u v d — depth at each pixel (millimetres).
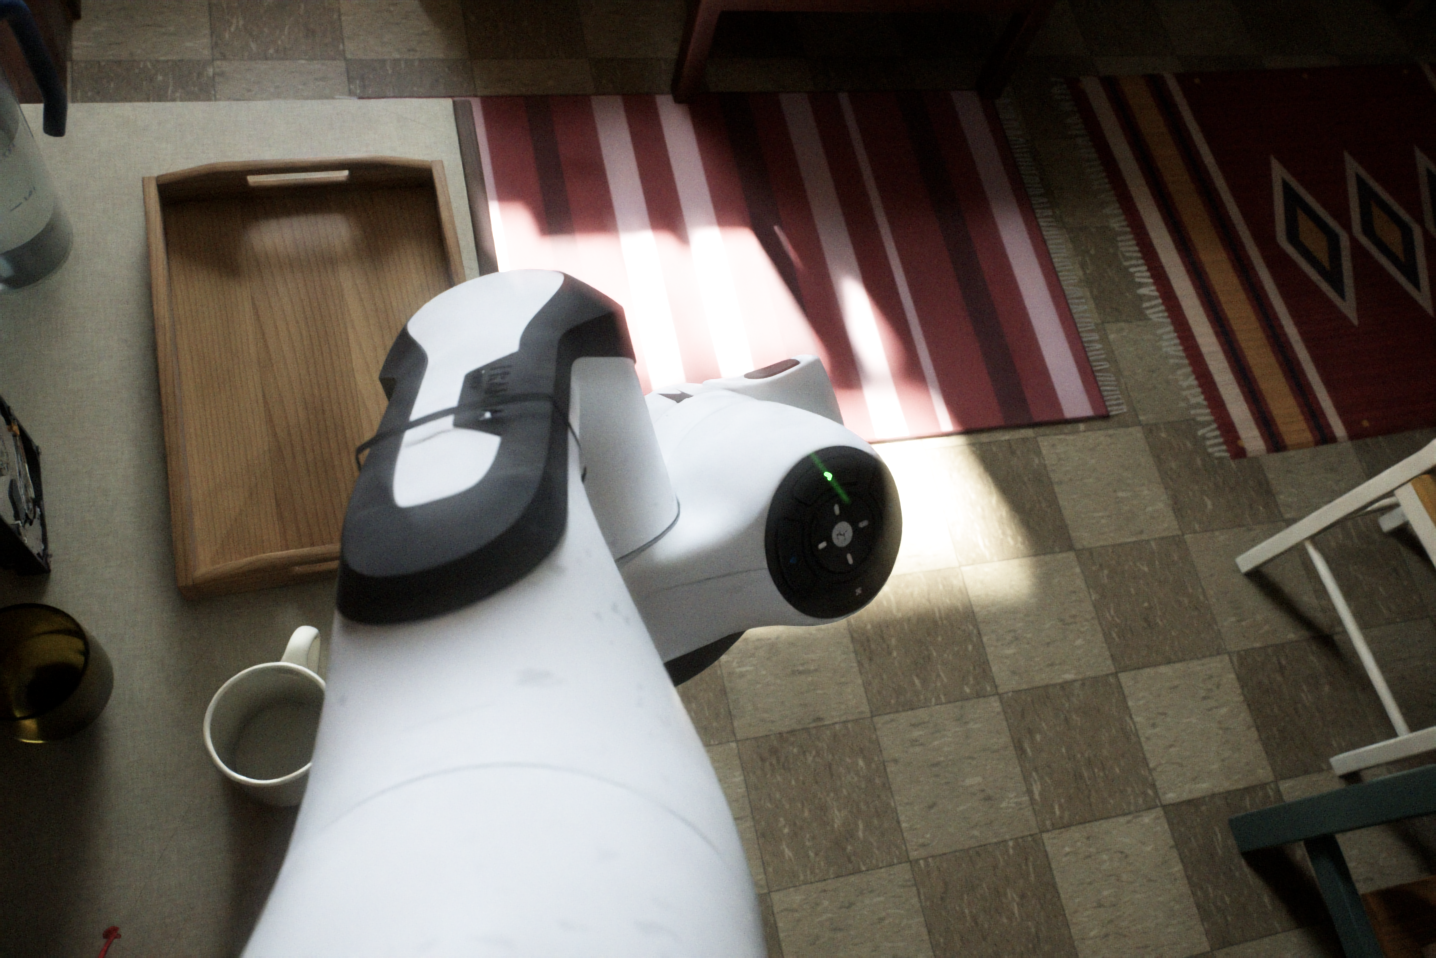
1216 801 1967
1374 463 2345
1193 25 2771
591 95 2278
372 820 228
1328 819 1736
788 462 450
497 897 200
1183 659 2064
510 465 313
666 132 2281
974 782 1886
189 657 841
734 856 256
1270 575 2178
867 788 1843
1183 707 2025
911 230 2317
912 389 2163
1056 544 2103
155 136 1007
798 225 2260
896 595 1991
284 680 785
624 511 456
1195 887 1897
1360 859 1982
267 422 916
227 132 1025
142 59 2093
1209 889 1900
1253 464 2276
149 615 847
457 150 1070
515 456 318
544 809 224
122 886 774
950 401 2171
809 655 1912
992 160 2442
